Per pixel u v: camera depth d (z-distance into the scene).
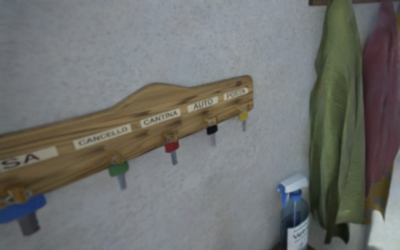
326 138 0.762
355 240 1.574
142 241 0.487
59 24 0.332
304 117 0.802
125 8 0.373
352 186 0.822
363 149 0.822
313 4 0.663
